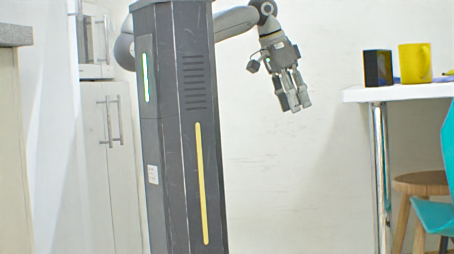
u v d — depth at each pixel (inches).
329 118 87.04
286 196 89.08
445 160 39.90
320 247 88.55
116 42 54.33
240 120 89.71
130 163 90.45
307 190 88.39
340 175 87.26
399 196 85.72
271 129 88.87
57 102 65.96
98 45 86.06
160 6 42.62
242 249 90.98
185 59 42.91
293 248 89.38
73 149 69.02
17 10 58.69
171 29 42.51
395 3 84.02
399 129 85.11
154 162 44.90
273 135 88.87
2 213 49.12
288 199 89.05
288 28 87.36
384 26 84.56
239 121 89.75
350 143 86.67
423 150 84.60
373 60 51.28
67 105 68.17
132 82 92.74
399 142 85.23
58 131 65.85
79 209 69.53
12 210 50.60
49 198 63.09
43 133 62.71
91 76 83.44
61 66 67.20
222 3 89.08
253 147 89.59
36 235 60.04
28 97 60.17
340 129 86.83
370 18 84.89
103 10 88.18
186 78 42.98
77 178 69.55
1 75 50.11
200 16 43.36
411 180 72.53
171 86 42.81
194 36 43.18
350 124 86.49
